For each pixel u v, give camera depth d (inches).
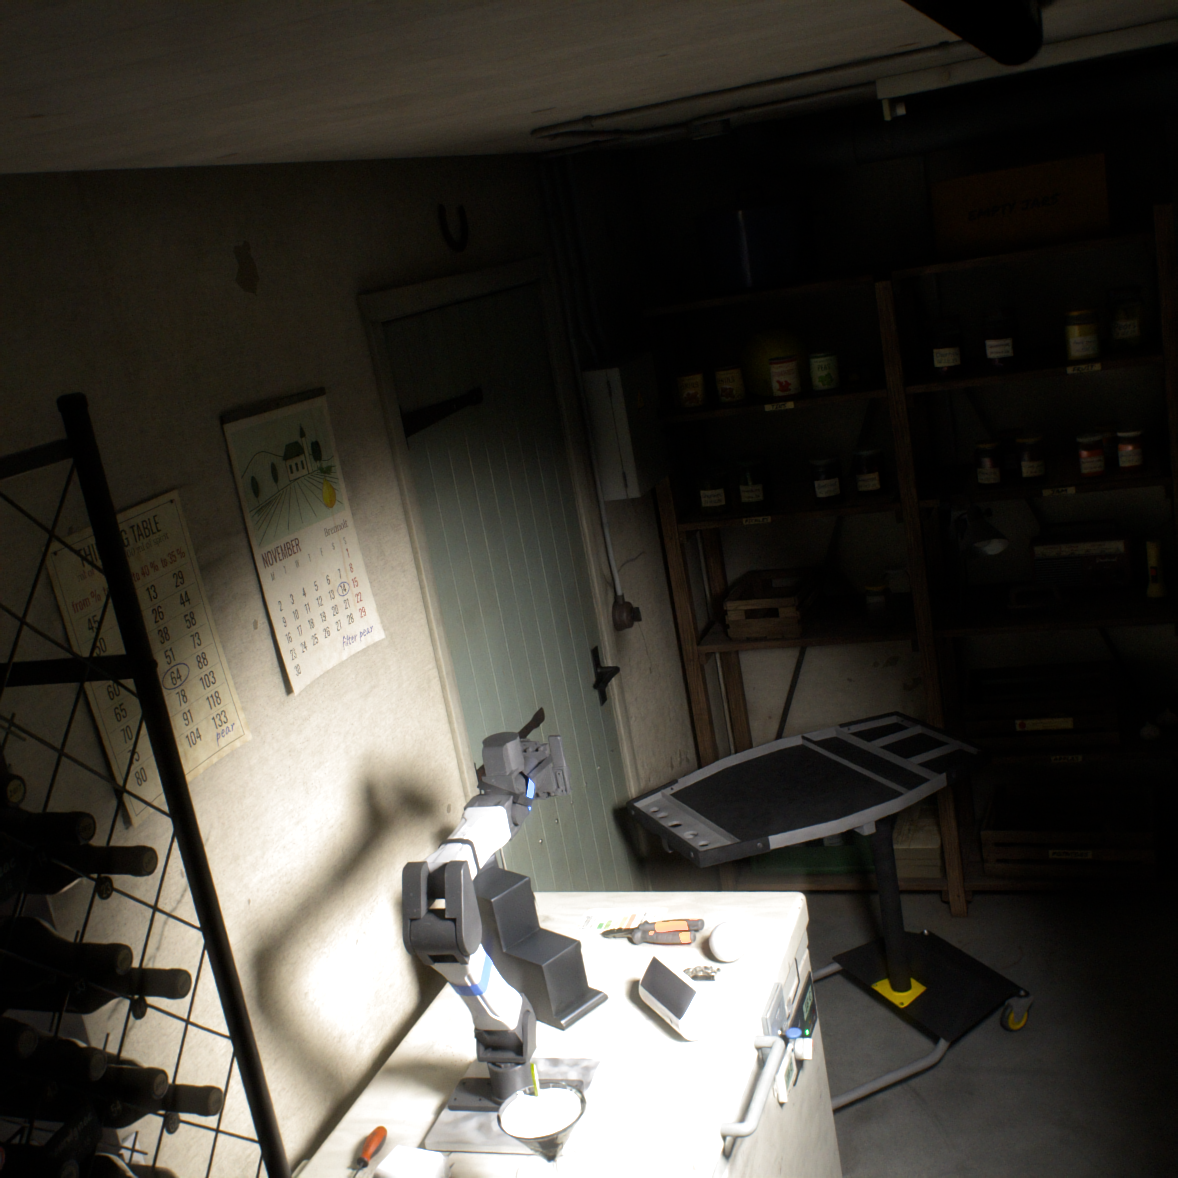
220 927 63.44
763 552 177.00
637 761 152.72
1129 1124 124.81
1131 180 151.42
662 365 171.46
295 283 96.34
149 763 78.34
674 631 168.07
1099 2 86.12
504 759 85.10
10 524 70.30
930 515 166.19
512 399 128.86
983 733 162.83
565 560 137.89
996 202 142.00
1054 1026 140.49
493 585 122.15
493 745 85.64
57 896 71.39
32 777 70.40
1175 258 136.14
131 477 79.06
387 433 106.51
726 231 151.16
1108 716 152.72
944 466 165.54
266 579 90.05
